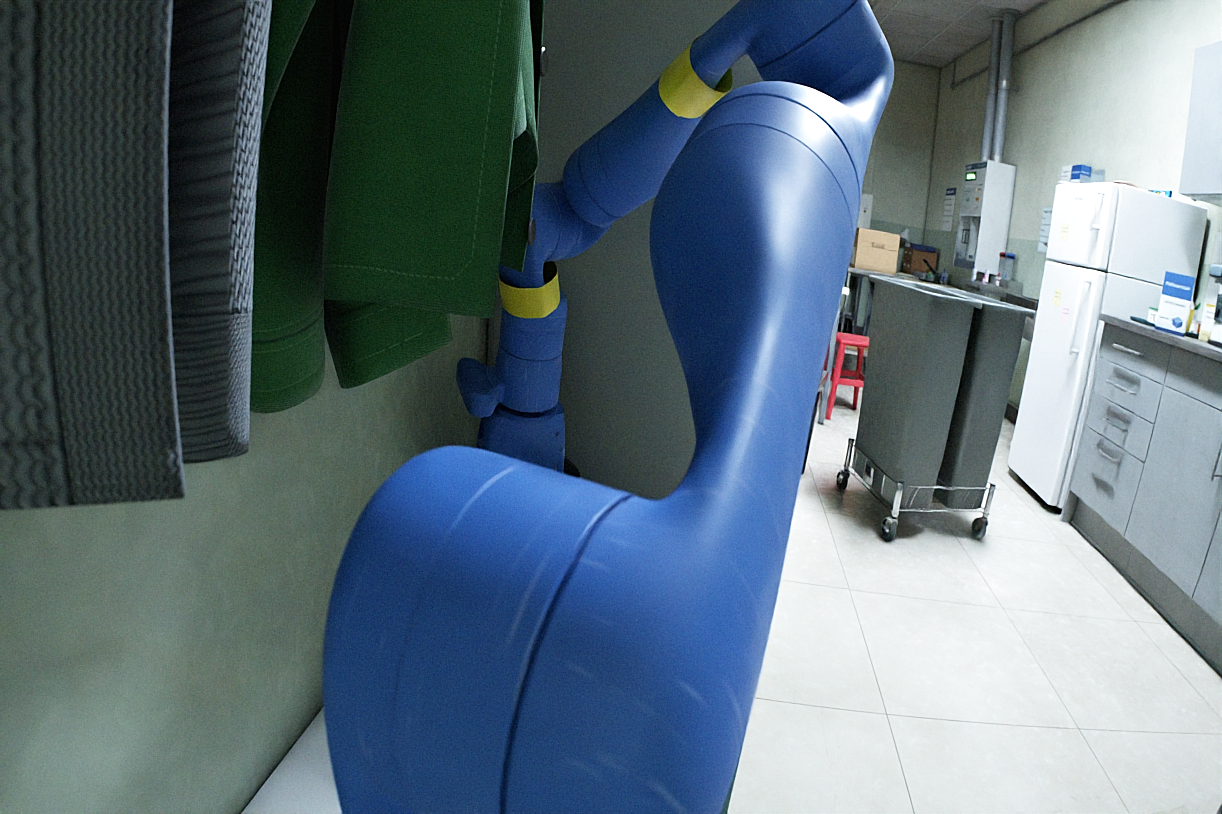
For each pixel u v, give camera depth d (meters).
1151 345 2.111
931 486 2.354
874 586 2.094
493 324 0.874
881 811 1.212
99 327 0.123
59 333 0.118
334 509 0.531
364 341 0.420
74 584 0.265
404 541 0.142
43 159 0.107
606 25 0.753
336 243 0.304
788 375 0.181
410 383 0.660
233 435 0.223
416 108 0.302
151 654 0.322
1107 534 2.381
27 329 0.114
